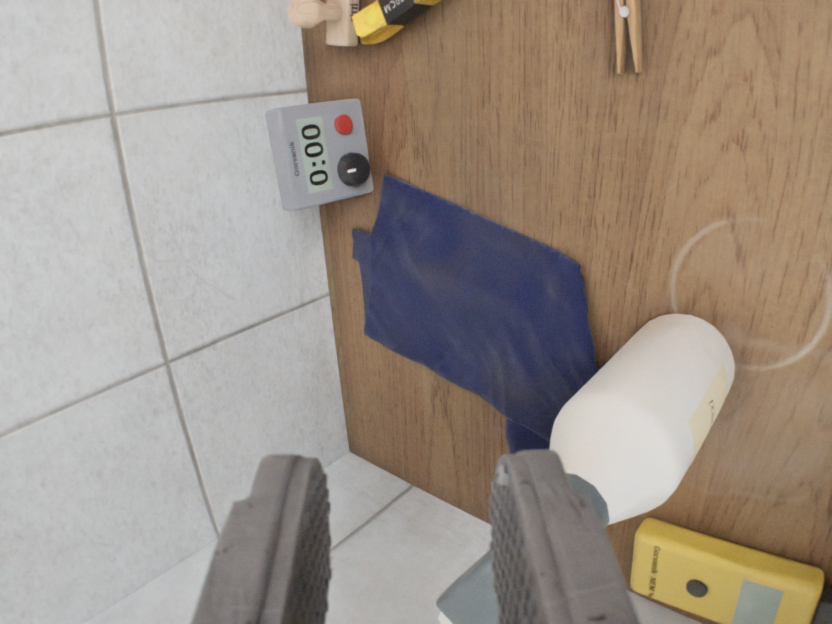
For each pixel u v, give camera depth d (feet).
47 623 1.305
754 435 1.082
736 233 0.987
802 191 0.884
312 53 1.548
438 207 1.433
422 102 1.360
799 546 1.077
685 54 0.936
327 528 0.384
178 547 1.610
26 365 1.179
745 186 0.948
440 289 1.511
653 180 1.060
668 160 1.027
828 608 0.994
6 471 1.177
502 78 1.197
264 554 0.270
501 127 1.242
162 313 1.430
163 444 1.509
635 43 0.954
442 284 1.495
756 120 0.896
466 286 1.437
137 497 1.473
